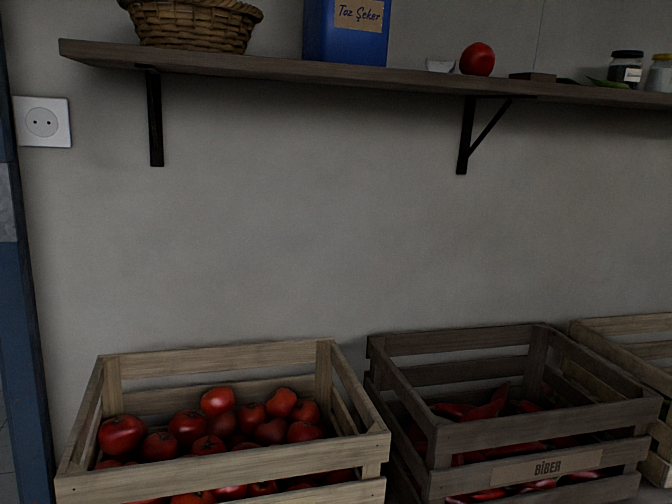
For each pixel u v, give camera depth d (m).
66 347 0.985
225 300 1.050
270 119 0.968
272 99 0.959
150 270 0.988
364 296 1.142
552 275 1.281
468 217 1.159
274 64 0.715
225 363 0.990
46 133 0.860
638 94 0.907
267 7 0.909
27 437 0.954
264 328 1.094
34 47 0.827
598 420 0.866
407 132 1.056
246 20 0.742
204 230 0.995
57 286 0.947
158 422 1.088
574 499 0.910
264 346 1.003
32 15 0.814
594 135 1.192
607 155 1.220
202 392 0.994
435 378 1.144
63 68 0.847
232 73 0.791
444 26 1.012
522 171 1.164
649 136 1.239
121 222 0.946
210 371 0.985
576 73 1.129
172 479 0.666
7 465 1.567
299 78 0.814
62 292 0.953
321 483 0.859
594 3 1.092
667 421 0.984
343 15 0.778
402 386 0.893
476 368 1.170
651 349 1.330
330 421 1.056
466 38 1.033
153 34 0.708
